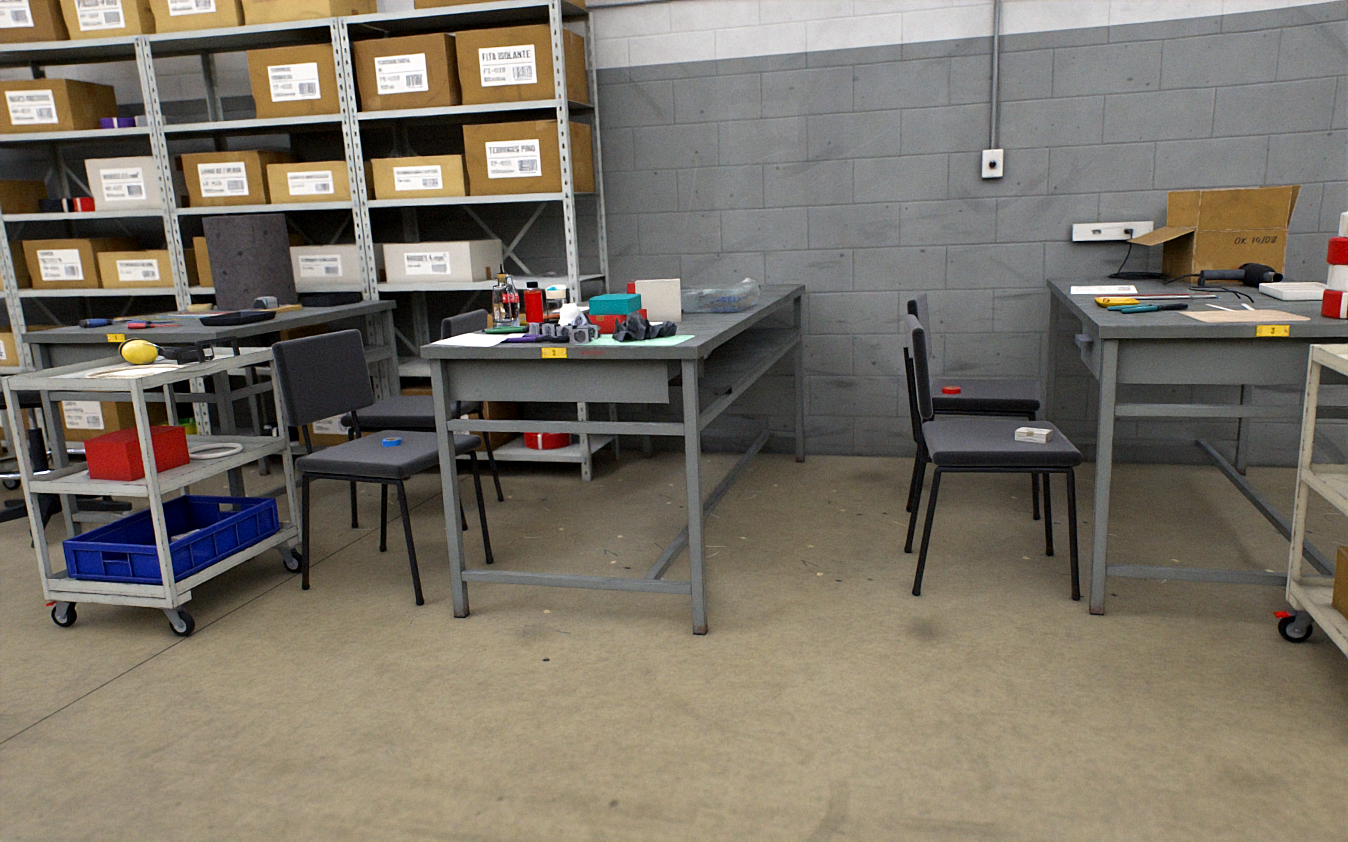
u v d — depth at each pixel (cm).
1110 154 412.5
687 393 264.3
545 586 321.0
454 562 295.3
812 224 450.0
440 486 446.2
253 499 340.2
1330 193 395.8
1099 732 222.2
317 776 217.9
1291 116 393.3
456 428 285.2
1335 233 398.4
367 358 428.6
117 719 247.5
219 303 423.1
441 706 246.0
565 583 287.4
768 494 412.2
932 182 432.8
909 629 278.2
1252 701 233.3
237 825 201.7
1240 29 391.2
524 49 409.9
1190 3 393.5
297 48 435.8
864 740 222.4
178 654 283.2
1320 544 331.8
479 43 413.7
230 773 220.7
